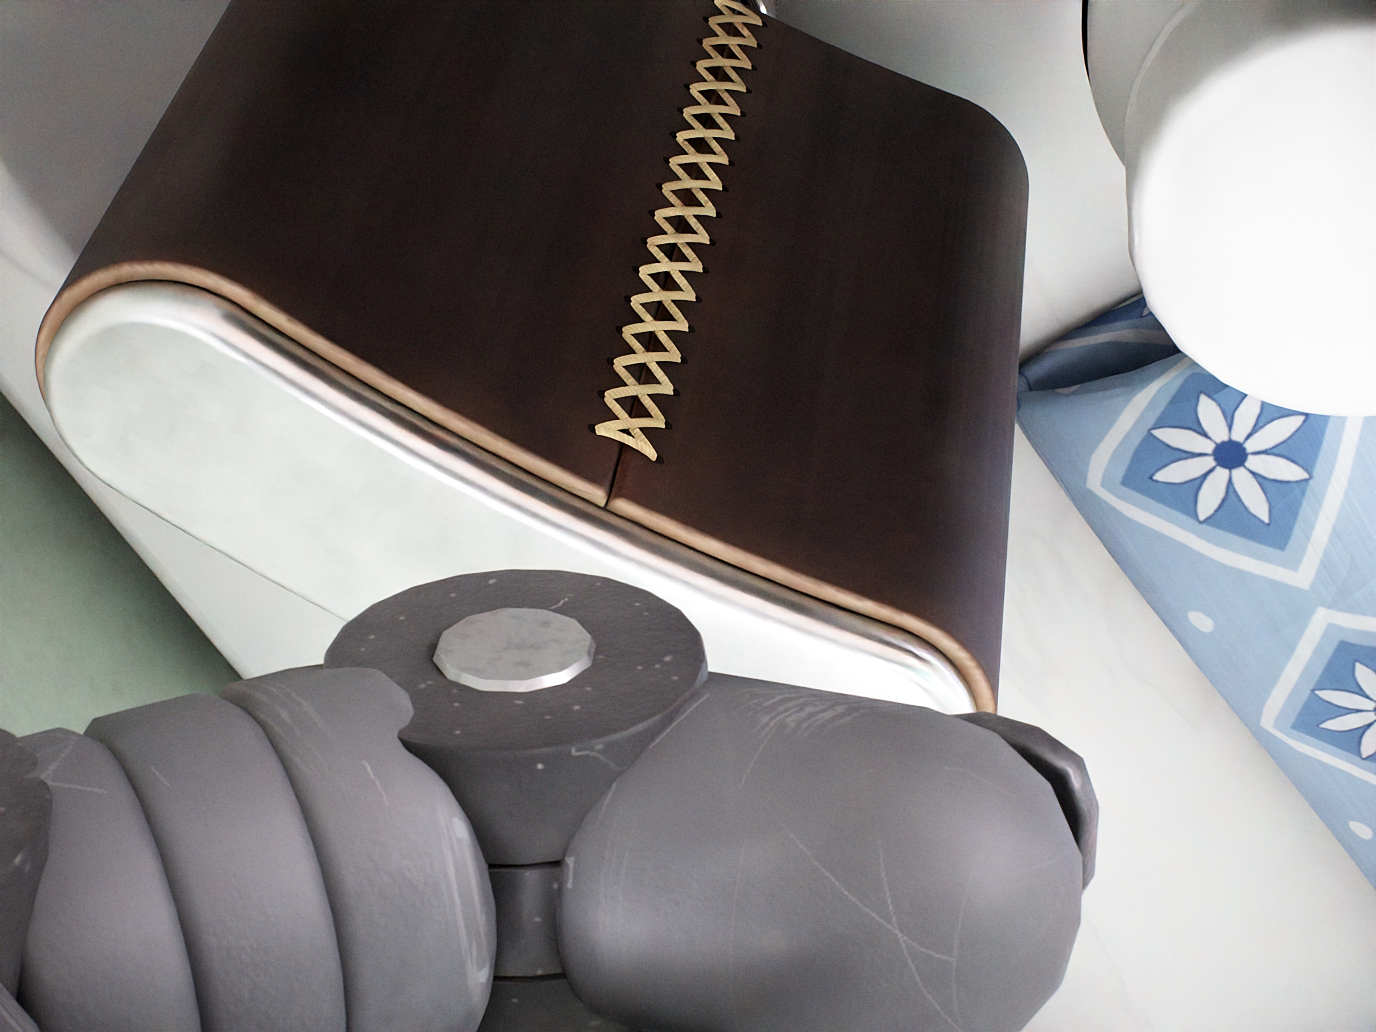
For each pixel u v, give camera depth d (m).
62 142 0.296
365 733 0.128
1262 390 0.249
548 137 0.275
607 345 0.255
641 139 0.284
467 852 0.128
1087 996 0.445
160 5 0.324
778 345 0.268
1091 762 0.413
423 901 0.126
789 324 0.271
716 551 0.242
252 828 0.124
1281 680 0.371
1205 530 0.356
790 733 0.130
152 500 0.242
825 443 0.258
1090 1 0.271
